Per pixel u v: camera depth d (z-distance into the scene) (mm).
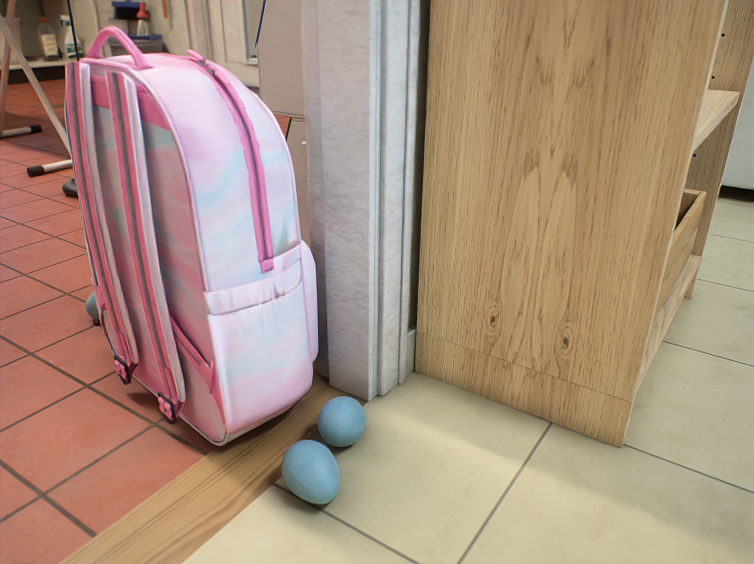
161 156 611
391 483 695
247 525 638
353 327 798
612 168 639
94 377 881
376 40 643
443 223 782
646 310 672
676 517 653
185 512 653
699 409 826
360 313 782
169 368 722
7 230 1423
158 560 597
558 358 757
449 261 798
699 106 574
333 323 817
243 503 665
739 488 693
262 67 1076
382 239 743
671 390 865
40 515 647
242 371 680
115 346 895
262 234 666
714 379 891
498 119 691
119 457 729
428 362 881
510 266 749
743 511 661
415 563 597
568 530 636
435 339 858
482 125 704
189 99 601
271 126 665
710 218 1060
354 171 706
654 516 654
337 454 738
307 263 774
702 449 752
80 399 833
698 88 569
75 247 1332
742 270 1252
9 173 1873
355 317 789
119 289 761
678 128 591
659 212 628
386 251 750
